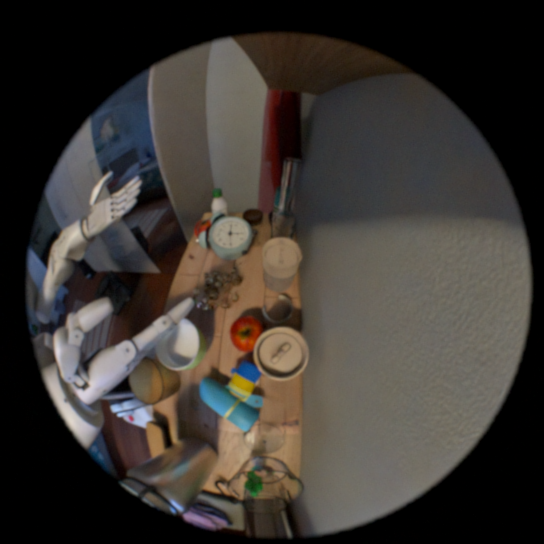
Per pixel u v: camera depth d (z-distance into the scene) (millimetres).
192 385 245
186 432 186
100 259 856
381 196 90
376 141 75
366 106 62
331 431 122
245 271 389
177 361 234
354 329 130
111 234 646
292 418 233
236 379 233
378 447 51
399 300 78
